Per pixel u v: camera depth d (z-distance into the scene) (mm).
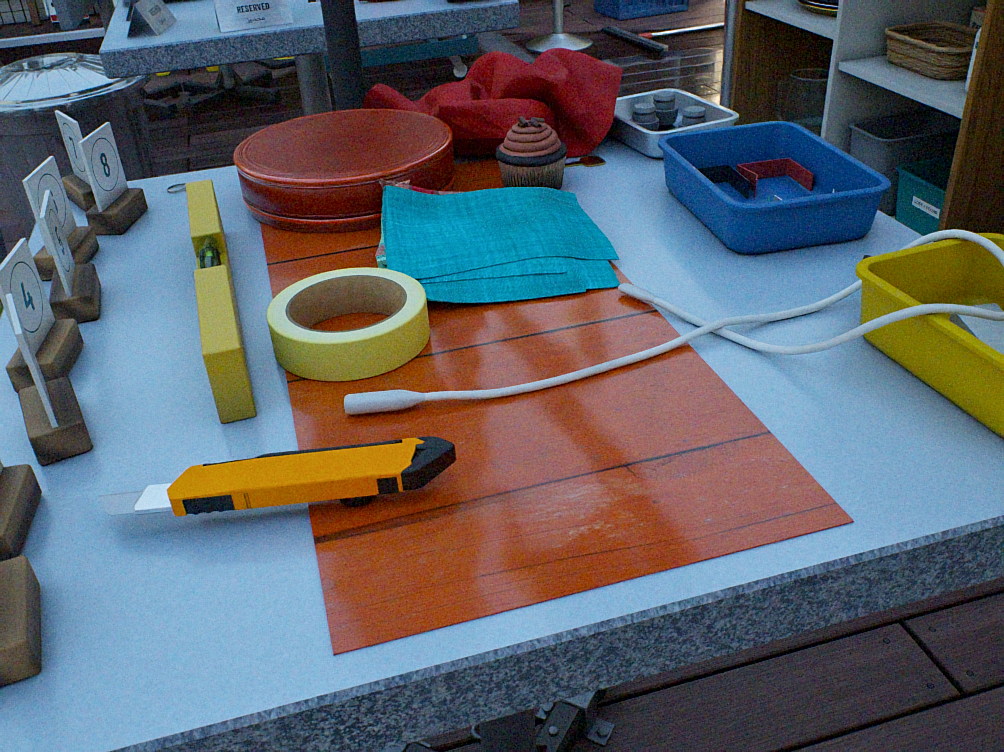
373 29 1544
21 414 575
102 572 451
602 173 868
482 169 893
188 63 1492
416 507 476
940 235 597
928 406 526
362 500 476
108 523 482
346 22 1199
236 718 374
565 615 410
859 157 2203
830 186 766
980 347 483
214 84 3880
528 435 523
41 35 4538
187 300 695
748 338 590
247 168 790
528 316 640
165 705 382
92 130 2212
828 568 428
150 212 852
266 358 615
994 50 1710
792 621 440
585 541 448
